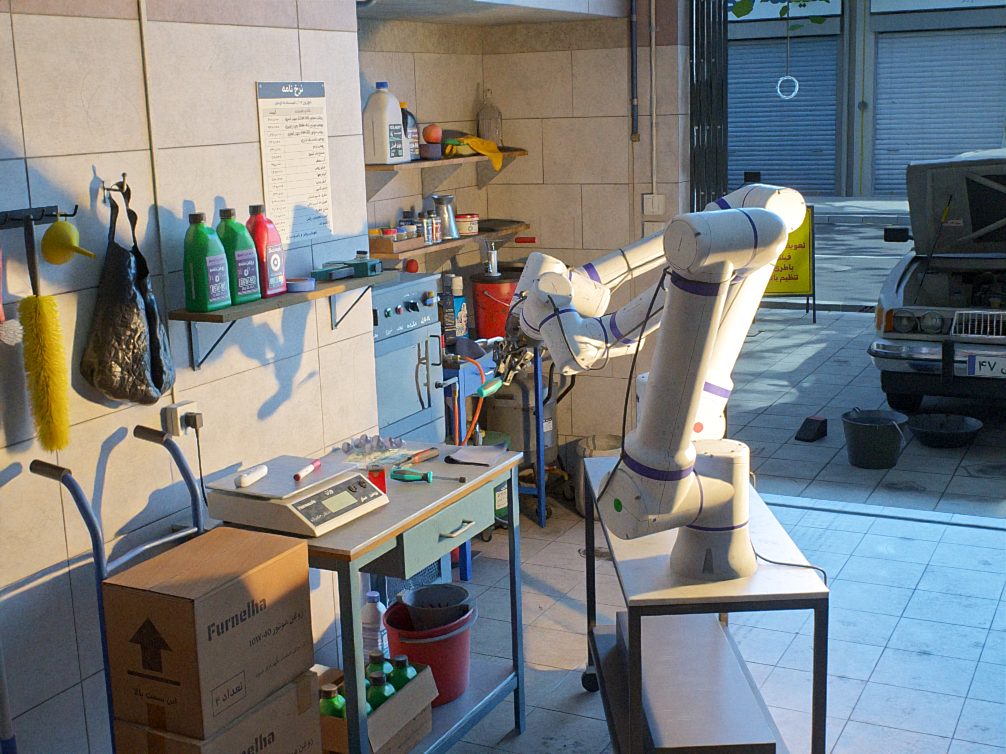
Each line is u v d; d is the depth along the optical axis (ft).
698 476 9.372
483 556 17.510
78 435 9.385
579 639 14.719
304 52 11.514
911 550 17.179
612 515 9.352
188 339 10.389
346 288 11.350
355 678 9.827
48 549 9.198
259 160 11.048
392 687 10.723
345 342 12.397
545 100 18.944
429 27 17.862
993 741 12.096
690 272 8.349
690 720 10.482
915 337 22.173
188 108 10.209
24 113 8.751
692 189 18.869
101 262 9.480
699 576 9.596
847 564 16.755
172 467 10.316
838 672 13.653
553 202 19.212
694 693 10.953
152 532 10.158
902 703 12.912
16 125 8.695
